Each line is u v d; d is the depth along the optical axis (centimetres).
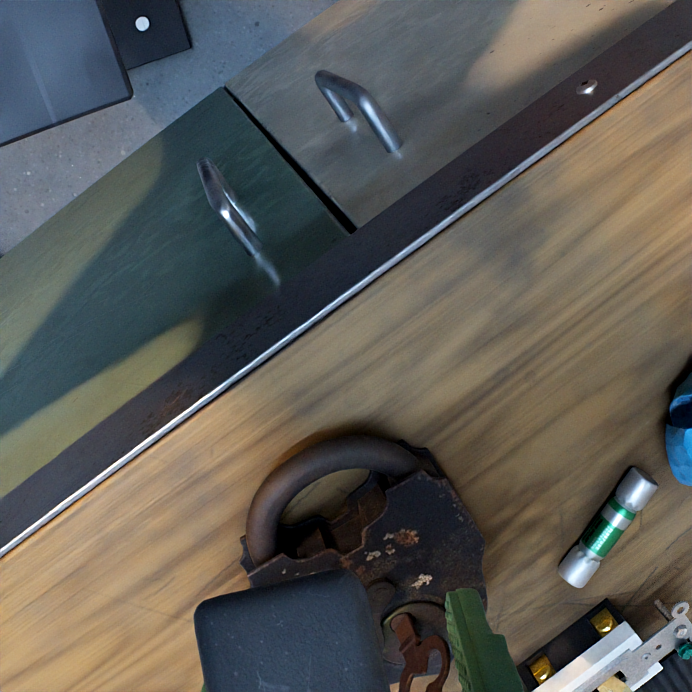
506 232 27.2
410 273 26.9
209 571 29.6
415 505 27.8
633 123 26.7
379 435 29.0
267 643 10.8
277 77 80.0
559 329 29.1
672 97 26.7
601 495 32.7
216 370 27.9
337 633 10.8
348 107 54.1
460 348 28.4
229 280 44.0
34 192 108.4
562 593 34.4
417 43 59.3
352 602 10.9
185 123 90.9
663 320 30.1
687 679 38.7
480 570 29.7
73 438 40.2
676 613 33.0
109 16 100.8
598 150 26.8
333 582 11.0
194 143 78.7
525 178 26.6
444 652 26.6
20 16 25.7
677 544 35.1
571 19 44.6
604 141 26.7
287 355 27.0
